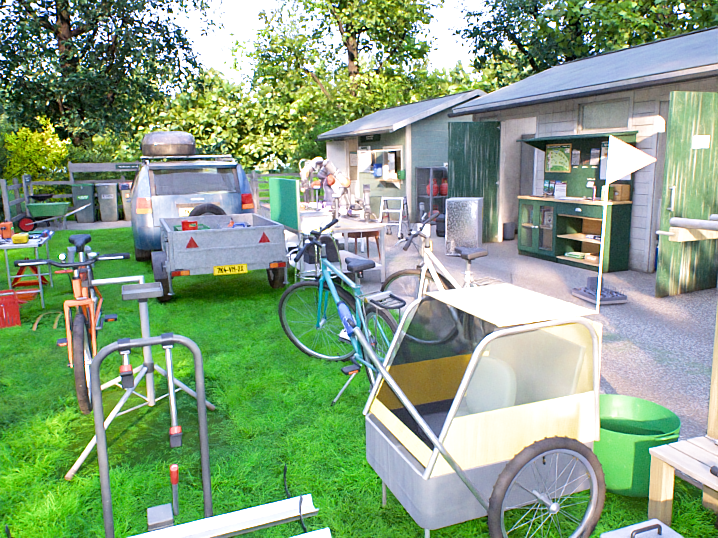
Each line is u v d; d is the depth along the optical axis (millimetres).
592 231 8112
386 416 2442
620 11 12715
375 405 2551
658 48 8580
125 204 15557
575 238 7822
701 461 2306
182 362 4479
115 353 4718
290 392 3871
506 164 11017
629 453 2587
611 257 7480
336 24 20796
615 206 7372
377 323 3404
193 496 2696
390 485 2346
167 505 2315
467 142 9817
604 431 2619
